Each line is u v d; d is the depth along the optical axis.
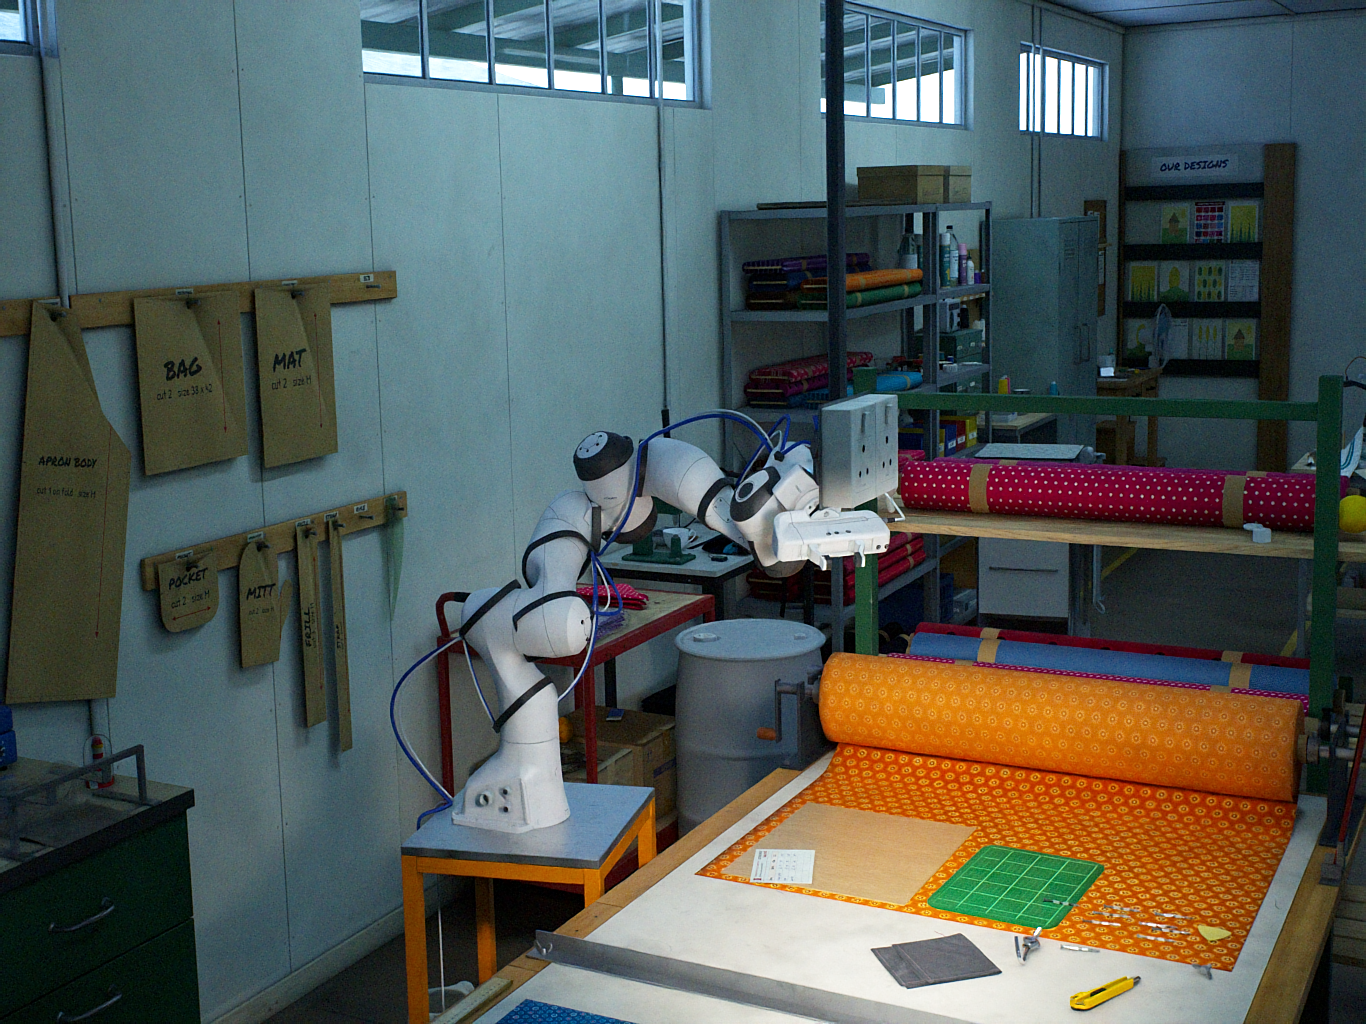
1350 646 7.952
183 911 3.444
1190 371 12.487
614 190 6.030
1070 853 2.936
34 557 3.783
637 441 6.262
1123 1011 2.365
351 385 4.783
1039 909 2.703
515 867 2.997
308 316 4.562
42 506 3.796
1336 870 2.782
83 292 3.910
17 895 3.068
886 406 2.271
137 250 4.051
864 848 2.983
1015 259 9.609
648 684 6.425
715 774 5.087
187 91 4.171
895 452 2.309
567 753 5.271
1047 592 7.687
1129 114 12.505
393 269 4.928
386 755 5.005
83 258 3.906
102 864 3.245
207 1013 4.384
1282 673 3.447
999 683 3.200
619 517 3.269
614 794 3.279
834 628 6.740
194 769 4.301
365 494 4.861
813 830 3.076
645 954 2.527
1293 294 12.127
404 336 4.989
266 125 4.426
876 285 6.983
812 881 2.845
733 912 2.738
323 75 4.616
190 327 4.176
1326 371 12.091
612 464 3.217
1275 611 8.657
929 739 3.261
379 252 4.867
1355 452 7.535
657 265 6.336
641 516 3.284
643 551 5.954
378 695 4.958
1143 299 12.606
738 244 6.936
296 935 4.682
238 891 4.466
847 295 6.737
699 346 6.670
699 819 5.145
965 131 9.402
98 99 3.923
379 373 4.892
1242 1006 2.368
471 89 5.316
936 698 3.237
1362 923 3.453
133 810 3.305
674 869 2.926
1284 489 3.383
